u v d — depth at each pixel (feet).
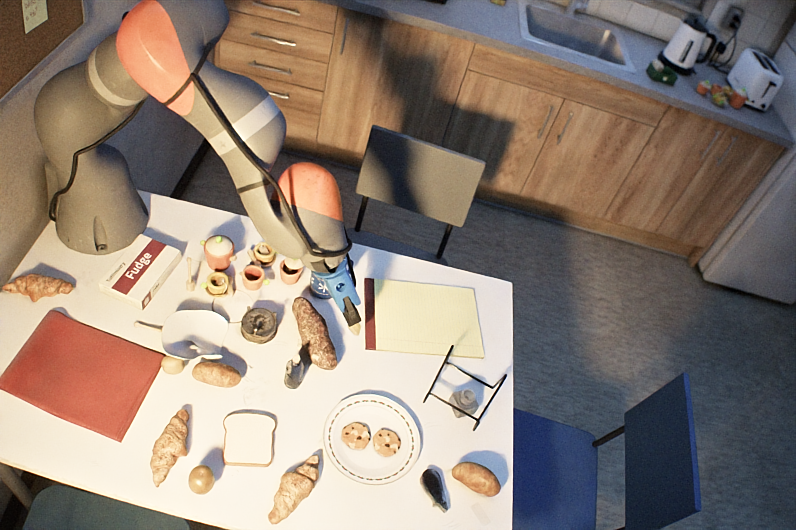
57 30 4.123
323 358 4.272
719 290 9.985
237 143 3.148
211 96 3.051
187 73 2.947
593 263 9.647
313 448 3.960
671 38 9.201
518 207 10.020
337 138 9.185
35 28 3.825
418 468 4.036
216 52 8.308
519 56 7.859
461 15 7.867
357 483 3.864
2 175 3.973
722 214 9.294
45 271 4.353
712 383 8.469
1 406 3.569
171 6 2.881
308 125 9.068
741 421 8.094
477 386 4.604
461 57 7.978
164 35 2.849
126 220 4.606
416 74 8.246
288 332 4.539
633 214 9.545
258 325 4.385
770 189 8.494
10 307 4.067
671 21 8.996
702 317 9.402
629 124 8.373
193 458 3.708
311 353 4.307
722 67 9.219
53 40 4.111
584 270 9.479
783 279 9.586
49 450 3.478
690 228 9.594
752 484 7.384
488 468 4.150
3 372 3.675
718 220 9.393
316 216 3.438
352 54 8.131
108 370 3.940
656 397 4.952
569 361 8.144
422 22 7.546
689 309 9.456
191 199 8.549
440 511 3.858
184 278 4.641
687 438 4.334
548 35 9.073
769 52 9.069
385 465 3.977
